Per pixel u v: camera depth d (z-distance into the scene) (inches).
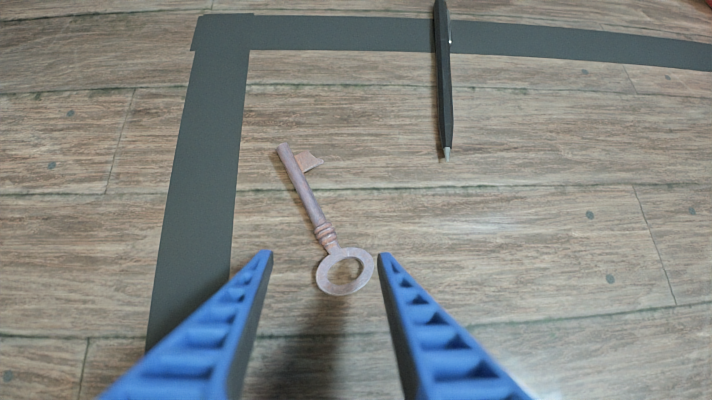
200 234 7.35
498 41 10.47
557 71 10.11
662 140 9.28
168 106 8.73
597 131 9.23
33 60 9.20
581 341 6.85
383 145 8.59
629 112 9.63
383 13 10.68
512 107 9.37
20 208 7.32
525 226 7.89
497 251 7.60
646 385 6.52
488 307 7.07
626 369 6.64
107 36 9.70
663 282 7.48
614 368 6.65
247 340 4.12
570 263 7.57
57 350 6.18
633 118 9.54
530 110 9.37
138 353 6.29
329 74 9.47
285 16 10.36
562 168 8.63
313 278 7.12
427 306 4.62
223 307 4.37
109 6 10.26
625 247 7.81
